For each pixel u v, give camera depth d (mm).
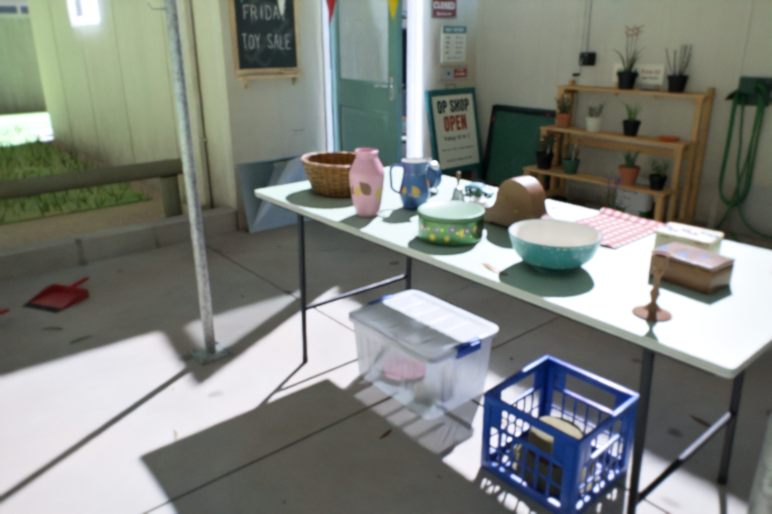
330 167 2226
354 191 2020
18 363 2592
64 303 3174
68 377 2483
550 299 1399
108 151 6561
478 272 1562
